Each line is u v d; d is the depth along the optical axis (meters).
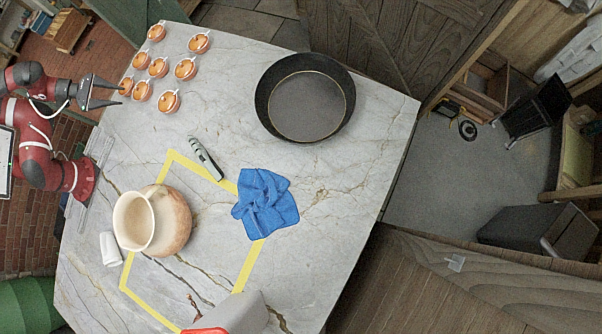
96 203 0.856
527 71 1.453
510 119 1.432
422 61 1.030
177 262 0.796
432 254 0.552
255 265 0.780
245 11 1.843
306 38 1.752
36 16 1.954
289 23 1.787
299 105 0.851
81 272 0.811
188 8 1.638
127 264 0.805
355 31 1.091
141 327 0.759
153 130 0.884
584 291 0.133
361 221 0.782
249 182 0.818
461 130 1.568
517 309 0.220
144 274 0.795
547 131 1.515
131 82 0.882
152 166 0.860
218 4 1.891
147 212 0.795
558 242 0.773
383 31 0.988
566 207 0.838
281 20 1.798
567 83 1.255
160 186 0.653
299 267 0.771
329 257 0.770
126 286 0.790
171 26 0.971
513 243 1.045
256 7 1.842
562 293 0.162
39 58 2.152
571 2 0.699
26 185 1.065
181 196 0.751
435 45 0.885
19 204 1.016
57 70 2.015
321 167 0.817
